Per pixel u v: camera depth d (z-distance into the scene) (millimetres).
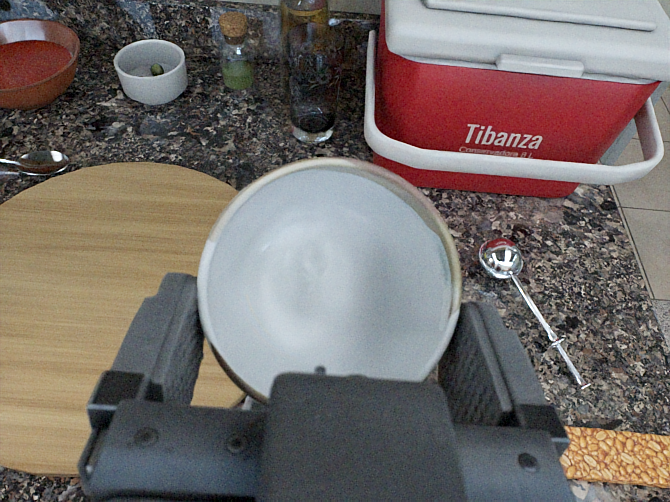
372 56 530
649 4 496
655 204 1880
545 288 547
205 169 613
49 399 426
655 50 451
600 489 430
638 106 502
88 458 106
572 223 604
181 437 100
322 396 86
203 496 93
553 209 615
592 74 478
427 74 479
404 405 87
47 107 658
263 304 200
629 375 494
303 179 172
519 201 619
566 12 457
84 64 716
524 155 562
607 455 432
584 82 477
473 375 147
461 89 491
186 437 100
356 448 78
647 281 1670
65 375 439
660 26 473
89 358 449
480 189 615
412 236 184
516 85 484
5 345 450
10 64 645
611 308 538
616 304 541
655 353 510
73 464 398
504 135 538
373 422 83
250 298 197
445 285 167
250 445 101
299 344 201
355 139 663
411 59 475
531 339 510
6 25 661
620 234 600
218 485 93
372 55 531
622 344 513
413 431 82
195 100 686
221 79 716
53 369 441
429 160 488
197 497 93
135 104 673
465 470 103
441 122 528
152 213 548
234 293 188
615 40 451
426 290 183
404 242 191
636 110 509
